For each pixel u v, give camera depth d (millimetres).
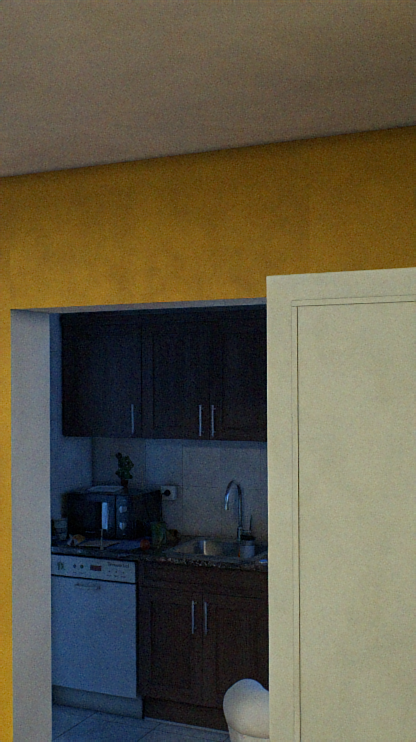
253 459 5065
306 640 1764
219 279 2362
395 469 1689
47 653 2809
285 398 1784
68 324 5201
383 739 1698
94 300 2527
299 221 2267
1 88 1853
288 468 1781
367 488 1712
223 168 2357
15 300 2644
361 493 1717
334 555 1740
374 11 1475
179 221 2413
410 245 2147
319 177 2245
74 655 4894
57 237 2581
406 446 1681
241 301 2430
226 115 2054
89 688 4853
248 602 4449
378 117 2078
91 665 4848
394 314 1691
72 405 5191
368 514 1711
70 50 1641
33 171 2596
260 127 2155
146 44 1614
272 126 2147
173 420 4919
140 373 4998
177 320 4898
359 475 1719
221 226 2360
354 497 1723
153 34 1567
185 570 4599
